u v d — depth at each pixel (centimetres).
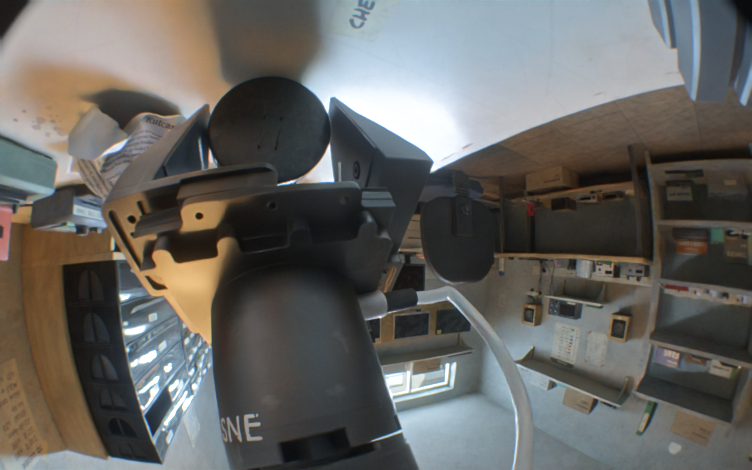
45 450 14.0
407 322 270.0
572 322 211.4
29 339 18.1
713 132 40.1
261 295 6.8
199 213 5.8
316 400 5.6
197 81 8.9
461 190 123.4
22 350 15.5
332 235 7.7
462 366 327.1
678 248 104.0
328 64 9.9
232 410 5.5
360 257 8.6
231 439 5.2
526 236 255.3
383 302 10.3
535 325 243.3
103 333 34.6
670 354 108.2
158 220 5.5
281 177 11.5
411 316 271.1
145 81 7.1
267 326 6.3
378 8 6.2
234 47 7.3
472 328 325.6
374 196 7.9
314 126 11.8
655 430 113.7
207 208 5.5
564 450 190.0
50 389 20.7
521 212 266.2
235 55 7.9
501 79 10.1
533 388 252.2
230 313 6.7
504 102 12.3
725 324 69.2
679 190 95.2
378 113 15.3
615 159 127.6
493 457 203.0
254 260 7.0
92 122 6.1
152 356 45.8
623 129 89.1
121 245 5.9
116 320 29.9
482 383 332.9
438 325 286.2
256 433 5.0
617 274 156.7
